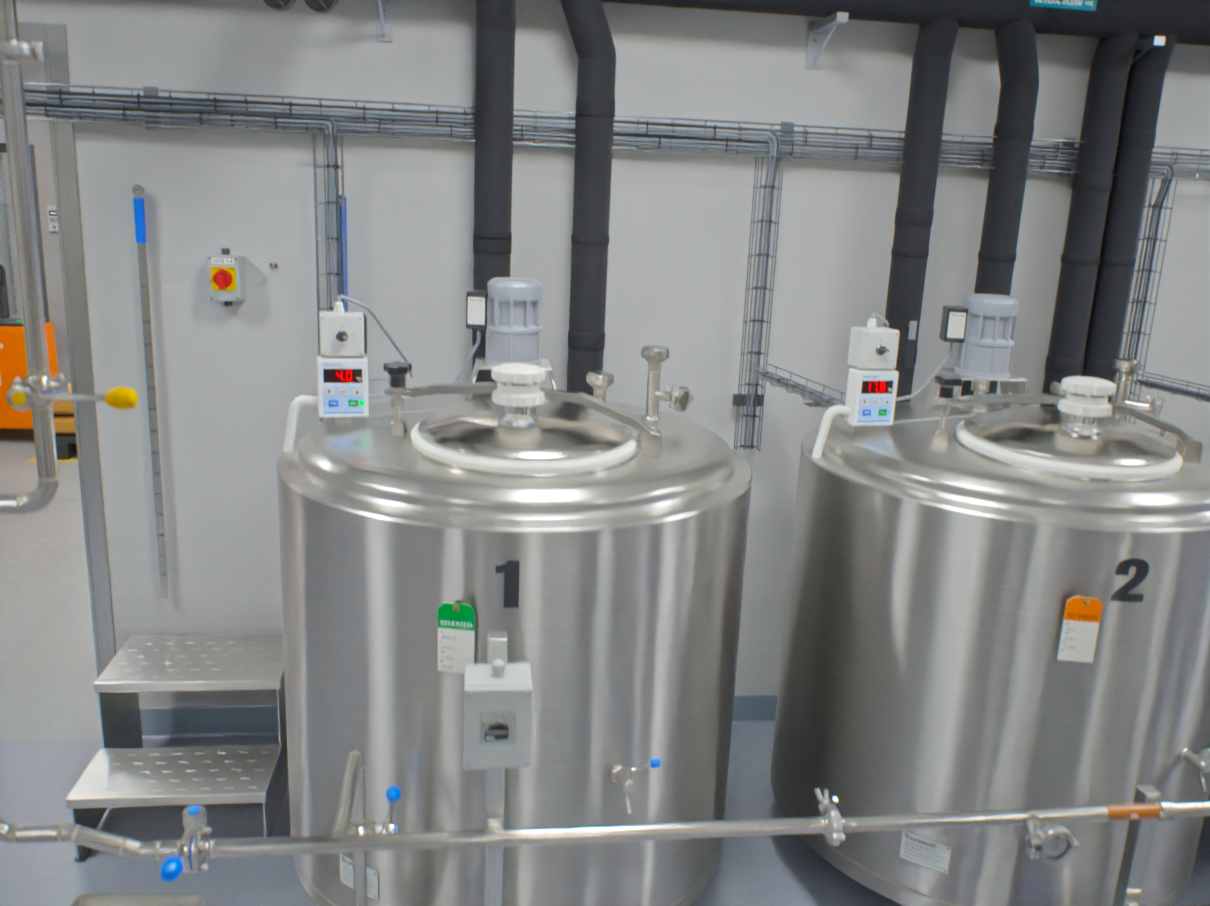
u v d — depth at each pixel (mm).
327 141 2824
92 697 3515
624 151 3015
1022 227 3229
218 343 3006
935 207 3177
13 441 6788
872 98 3068
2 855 2680
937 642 2220
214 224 2921
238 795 2662
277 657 2995
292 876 2655
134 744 3104
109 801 2620
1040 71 3112
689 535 2042
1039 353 3345
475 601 1918
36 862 2660
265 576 3201
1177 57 3155
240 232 2936
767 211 3050
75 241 2880
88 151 2831
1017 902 2277
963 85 3093
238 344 3014
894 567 2260
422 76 2893
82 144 2824
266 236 2948
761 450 3306
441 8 2854
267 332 3016
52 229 7678
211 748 2867
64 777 3041
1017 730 2185
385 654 1991
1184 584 2105
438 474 1992
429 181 2967
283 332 3021
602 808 2082
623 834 1611
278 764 2840
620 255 3091
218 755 2834
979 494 2157
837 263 3182
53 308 7849
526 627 1935
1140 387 3322
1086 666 2127
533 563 1904
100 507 3076
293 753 2301
